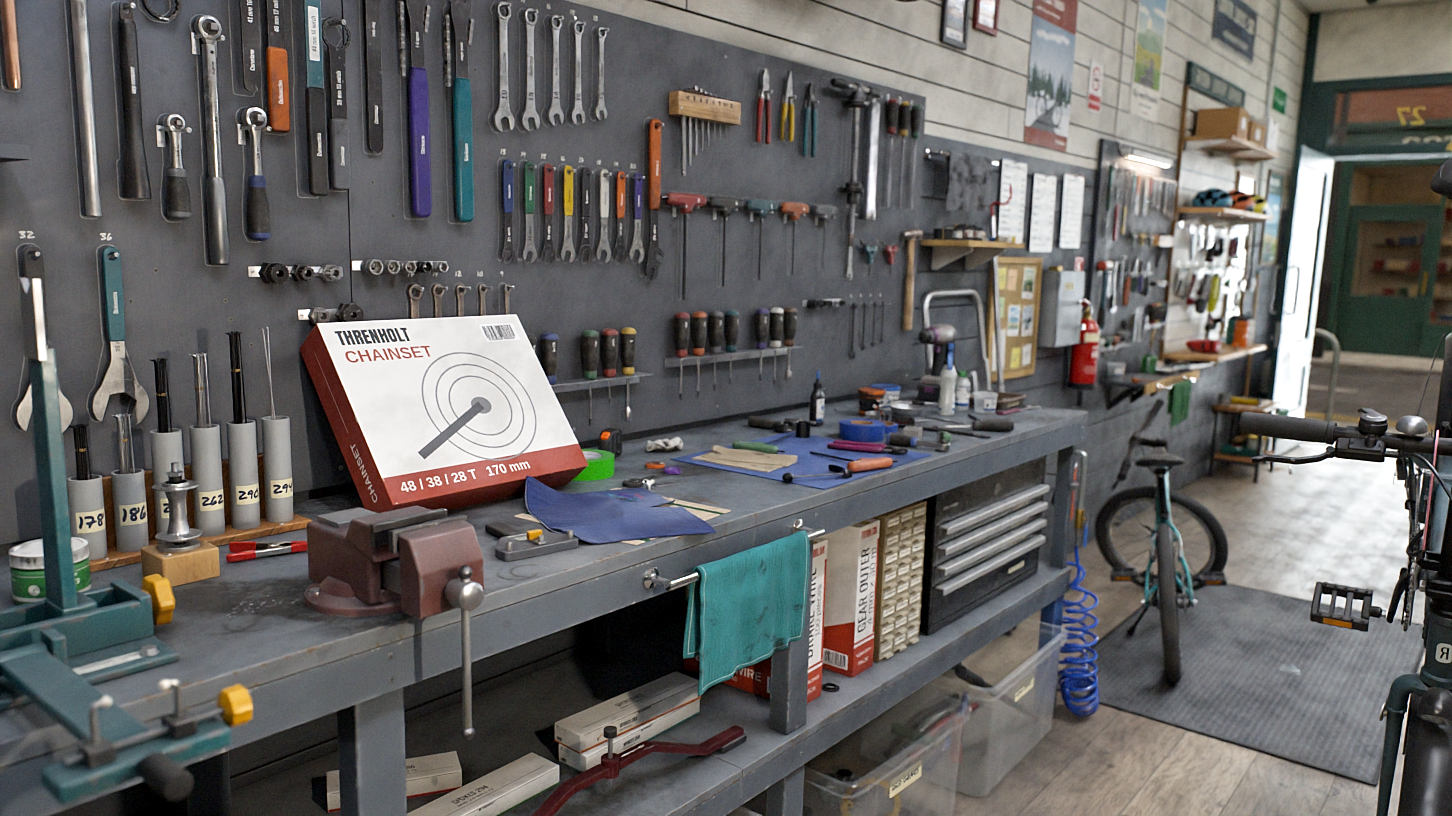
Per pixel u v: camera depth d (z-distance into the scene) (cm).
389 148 174.2
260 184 154.8
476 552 118.5
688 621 155.9
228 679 103.6
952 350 275.0
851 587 216.3
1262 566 456.5
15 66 129.7
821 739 199.8
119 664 102.5
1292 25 682.9
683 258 233.2
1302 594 419.6
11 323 134.5
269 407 163.2
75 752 93.4
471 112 183.0
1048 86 386.5
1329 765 277.0
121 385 144.6
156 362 139.4
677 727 194.2
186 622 116.6
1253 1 599.6
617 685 211.9
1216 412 635.2
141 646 107.1
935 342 299.0
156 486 128.9
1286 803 257.8
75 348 140.7
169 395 151.1
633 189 220.5
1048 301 401.5
